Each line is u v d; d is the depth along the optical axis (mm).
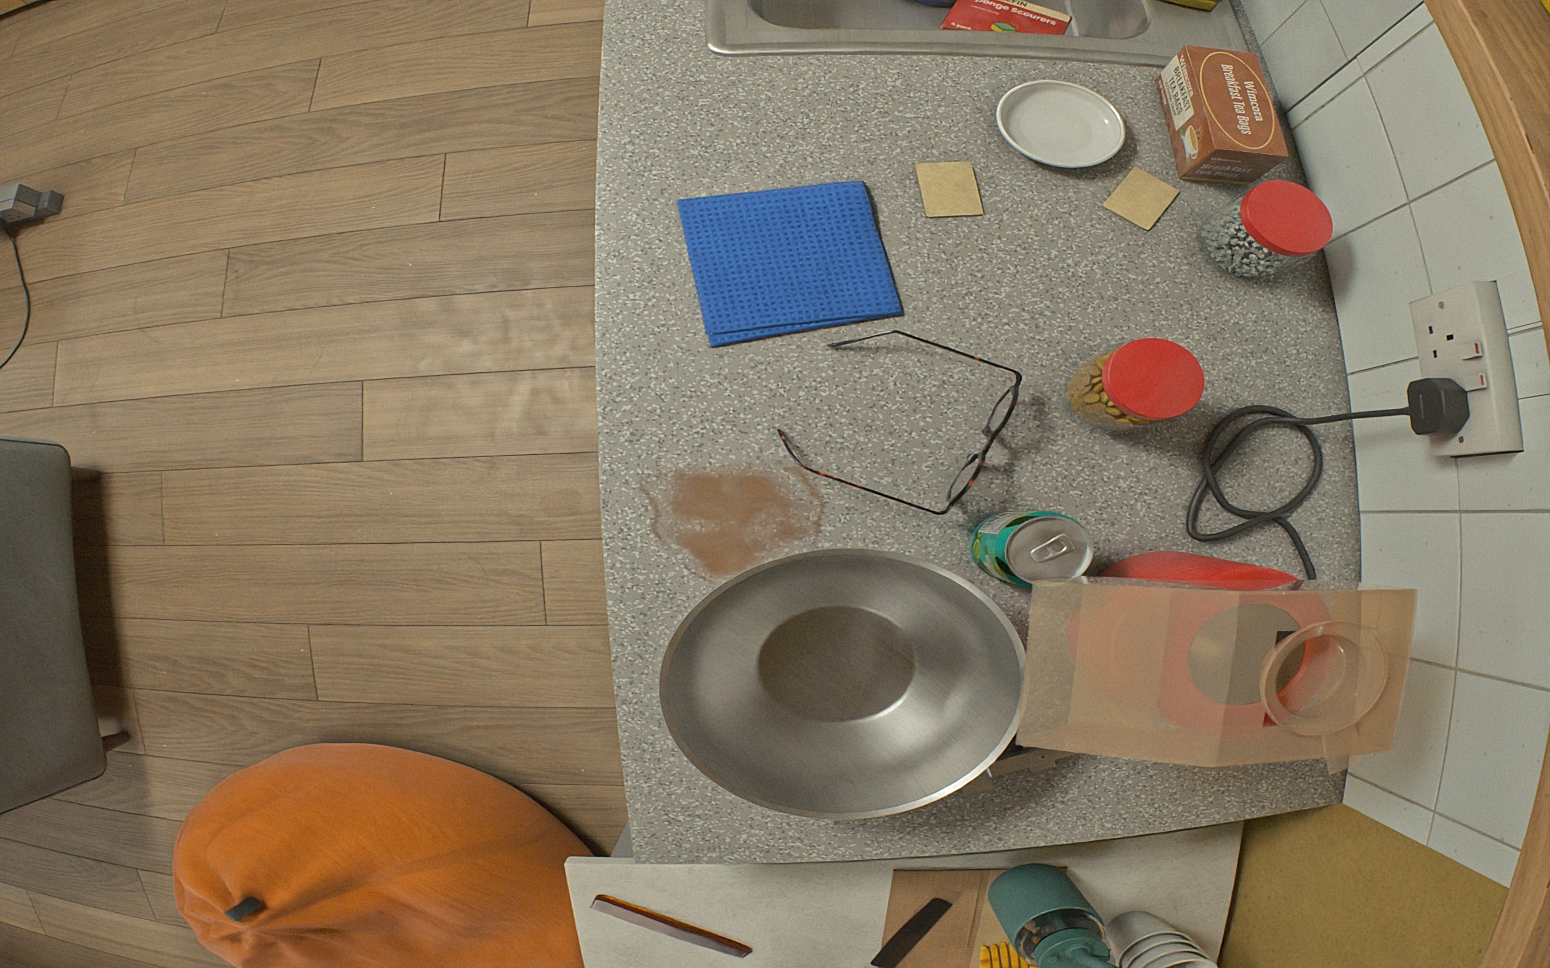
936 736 711
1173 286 766
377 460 1670
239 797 1301
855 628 749
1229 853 908
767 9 953
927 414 760
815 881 908
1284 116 775
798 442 759
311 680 1649
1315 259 767
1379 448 716
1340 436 760
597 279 765
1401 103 583
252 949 1197
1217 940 902
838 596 742
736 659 734
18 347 1679
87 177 1700
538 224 1690
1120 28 846
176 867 1201
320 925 1218
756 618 733
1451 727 592
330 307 1683
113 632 1652
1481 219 529
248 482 1667
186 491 1666
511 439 1671
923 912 898
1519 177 241
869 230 761
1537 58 233
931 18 953
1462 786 562
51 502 1436
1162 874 907
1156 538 755
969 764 652
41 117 1711
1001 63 776
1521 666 517
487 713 1647
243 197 1695
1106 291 765
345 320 1682
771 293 759
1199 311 765
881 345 763
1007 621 643
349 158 1698
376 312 1682
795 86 774
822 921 905
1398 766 658
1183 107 727
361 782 1391
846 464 758
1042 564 645
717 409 760
